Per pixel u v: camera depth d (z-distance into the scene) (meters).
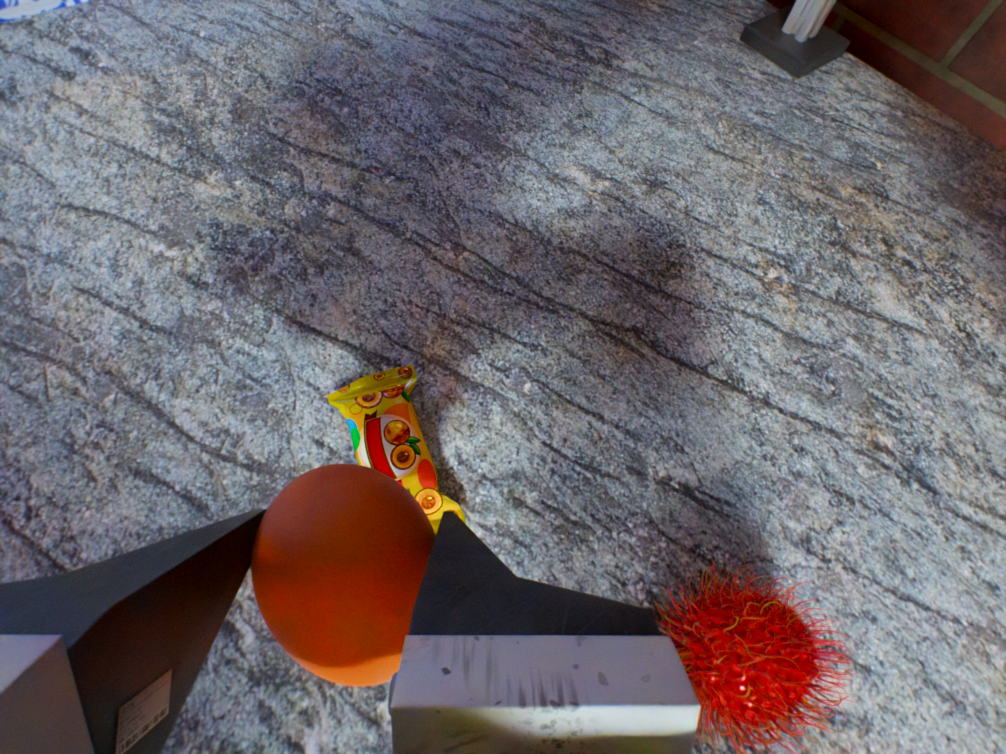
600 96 0.354
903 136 0.363
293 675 0.183
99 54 0.329
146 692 0.085
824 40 0.390
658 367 0.256
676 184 0.319
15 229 0.261
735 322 0.273
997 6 0.445
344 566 0.108
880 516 0.230
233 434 0.222
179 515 0.205
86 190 0.277
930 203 0.332
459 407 0.237
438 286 0.268
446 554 0.102
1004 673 0.204
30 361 0.229
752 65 0.387
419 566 0.118
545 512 0.218
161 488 0.209
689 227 0.303
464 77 0.351
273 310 0.252
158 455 0.215
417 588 0.117
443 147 0.317
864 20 0.524
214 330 0.244
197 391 0.230
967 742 0.192
